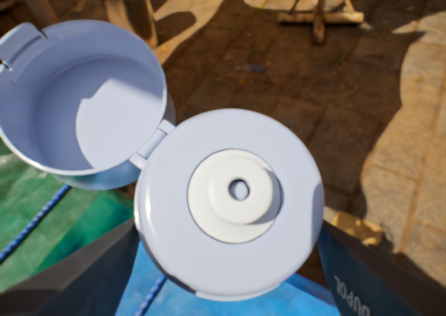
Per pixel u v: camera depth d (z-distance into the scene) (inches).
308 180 4.12
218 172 3.53
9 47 5.12
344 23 82.89
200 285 3.70
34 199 24.72
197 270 3.72
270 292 17.52
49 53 5.90
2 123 5.05
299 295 17.28
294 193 4.05
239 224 3.75
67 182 5.94
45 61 5.98
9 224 23.63
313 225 3.97
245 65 77.61
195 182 3.95
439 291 2.98
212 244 3.80
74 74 6.68
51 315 2.83
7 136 4.97
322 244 4.59
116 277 4.03
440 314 2.68
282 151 4.18
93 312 3.52
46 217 23.64
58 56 6.14
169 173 3.98
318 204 4.05
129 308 17.77
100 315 3.68
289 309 16.91
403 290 2.97
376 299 3.22
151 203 3.87
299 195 4.05
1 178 26.34
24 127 5.89
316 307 16.83
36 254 21.97
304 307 16.89
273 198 3.96
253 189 3.50
